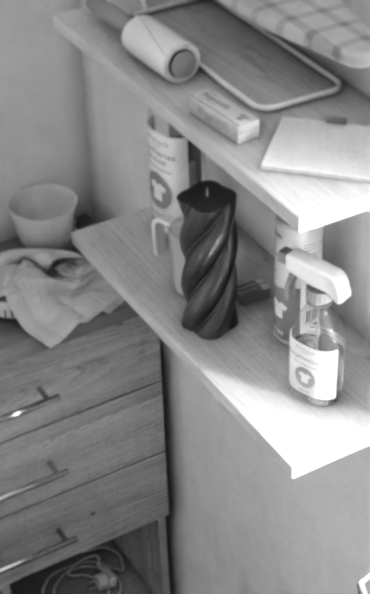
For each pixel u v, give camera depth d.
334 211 1.432
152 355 2.416
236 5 1.536
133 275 1.930
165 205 1.952
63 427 2.396
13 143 2.328
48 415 2.359
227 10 1.788
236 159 1.495
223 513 2.506
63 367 2.314
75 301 2.295
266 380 1.765
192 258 1.748
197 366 1.783
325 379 1.692
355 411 1.724
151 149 1.914
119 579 2.938
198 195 1.718
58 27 1.771
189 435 2.509
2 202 2.388
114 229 2.017
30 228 2.288
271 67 1.664
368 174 1.463
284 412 1.719
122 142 2.288
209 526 2.592
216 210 1.693
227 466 2.408
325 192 1.448
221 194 1.720
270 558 2.394
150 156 1.926
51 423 2.376
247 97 1.588
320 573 2.236
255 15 1.512
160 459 2.586
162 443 2.564
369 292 1.781
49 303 2.265
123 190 2.359
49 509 2.495
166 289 1.907
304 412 1.720
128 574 2.957
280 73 1.652
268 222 1.948
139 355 2.398
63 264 2.329
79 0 2.228
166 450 2.641
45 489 2.459
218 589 2.677
